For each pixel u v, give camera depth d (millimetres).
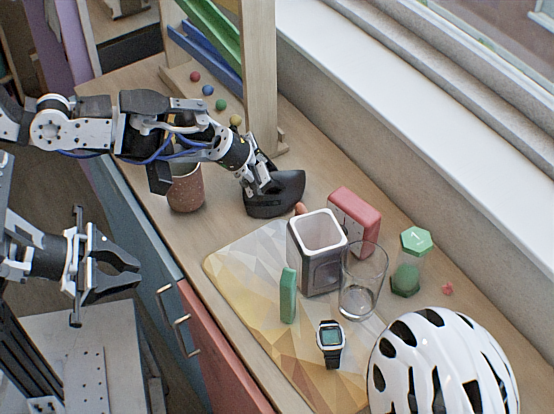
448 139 906
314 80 1131
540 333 836
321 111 1160
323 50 1069
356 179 1083
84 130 785
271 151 1105
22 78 2536
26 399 1044
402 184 1018
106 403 1117
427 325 740
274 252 972
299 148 1138
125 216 1199
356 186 1071
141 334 1347
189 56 1307
